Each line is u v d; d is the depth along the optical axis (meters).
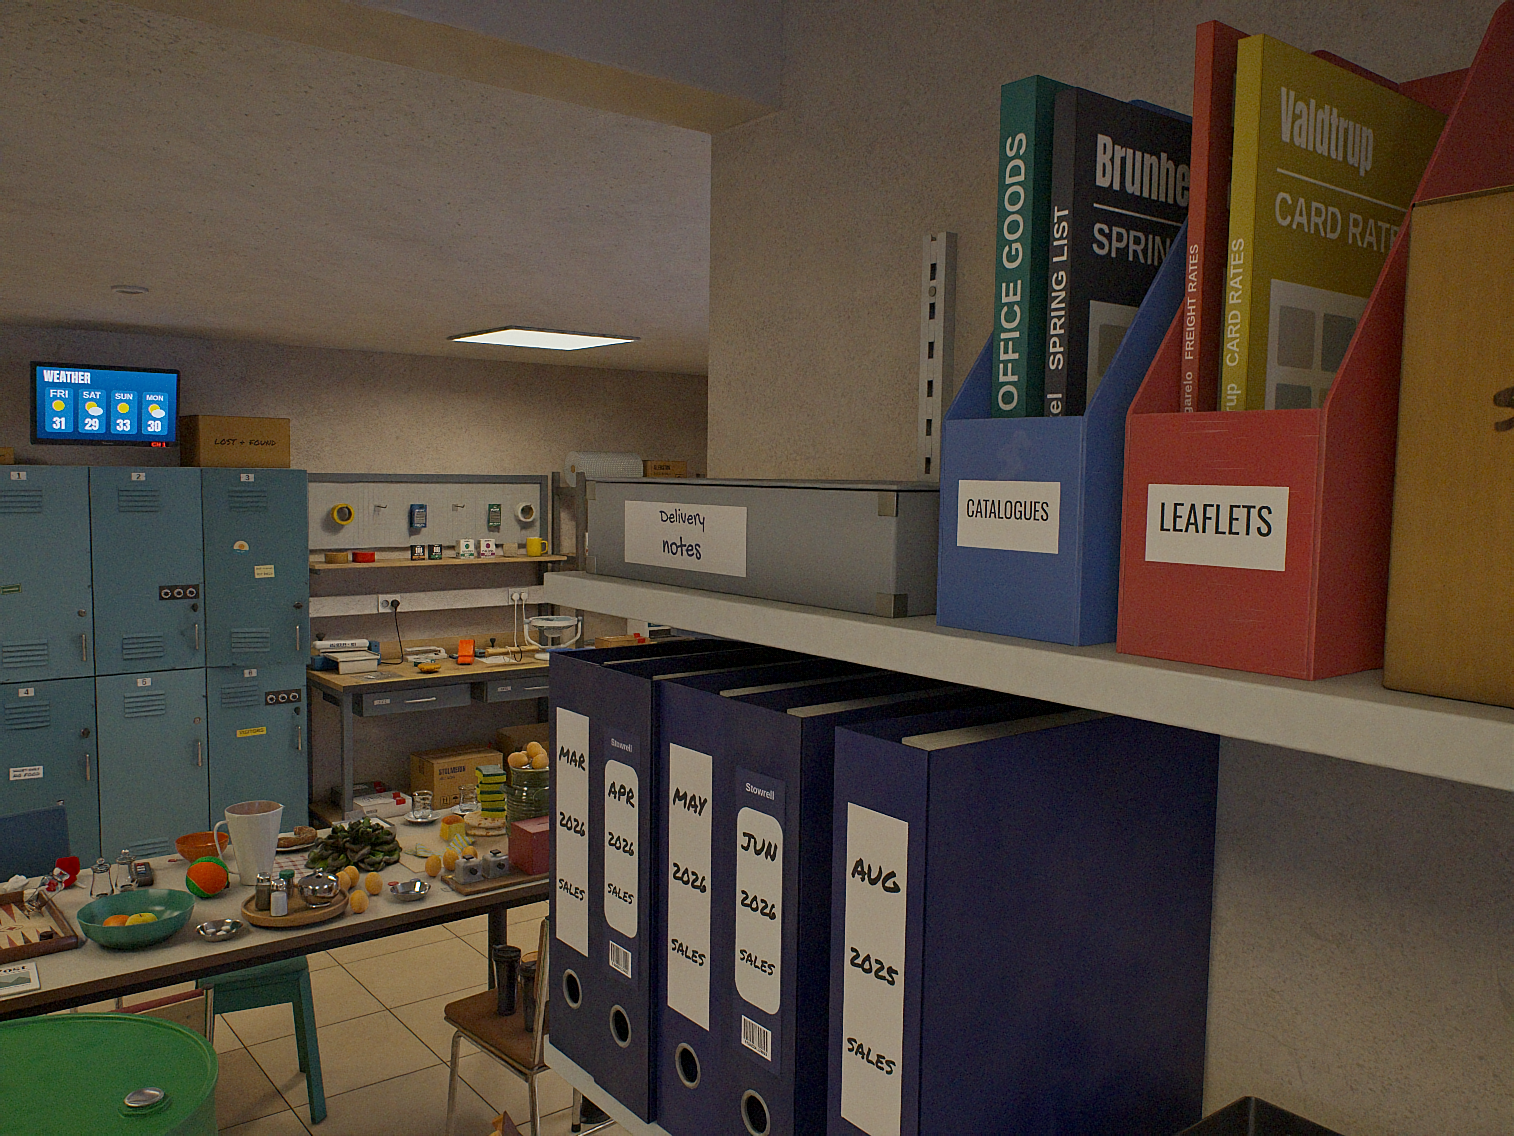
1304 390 0.581
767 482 0.783
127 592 4.943
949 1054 0.669
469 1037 3.001
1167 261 0.616
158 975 2.638
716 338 1.280
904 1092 0.664
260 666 5.285
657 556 0.887
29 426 5.088
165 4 0.934
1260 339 0.553
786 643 0.732
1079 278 0.626
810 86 1.147
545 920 2.731
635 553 0.910
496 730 6.248
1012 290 0.651
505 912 3.899
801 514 0.758
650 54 1.086
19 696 4.737
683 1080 0.839
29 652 4.745
